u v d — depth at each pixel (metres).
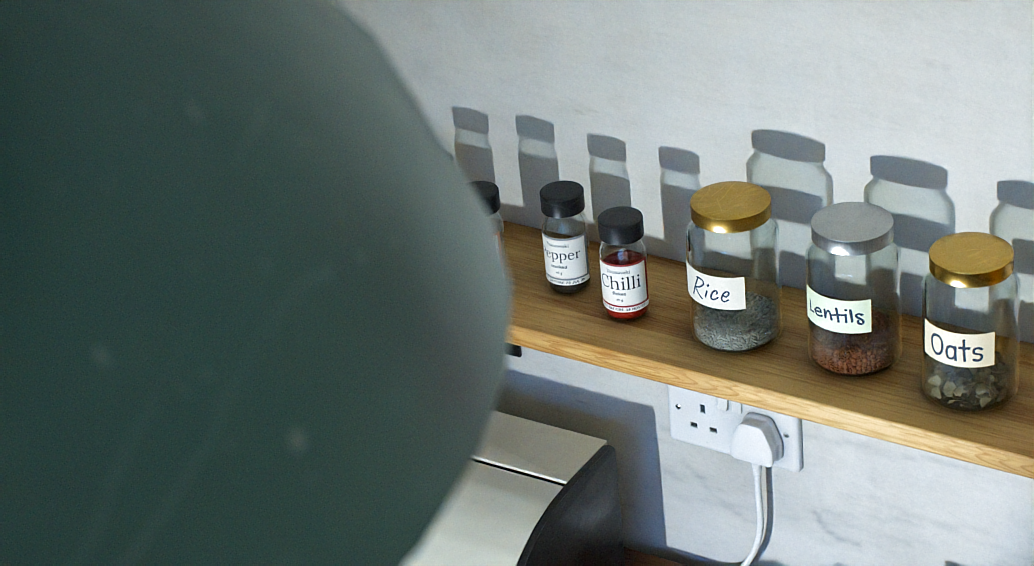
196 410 0.300
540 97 2.298
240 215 0.320
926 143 2.081
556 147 2.318
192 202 0.315
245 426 0.304
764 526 2.408
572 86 2.270
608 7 2.201
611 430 2.461
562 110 2.291
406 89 0.387
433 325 0.346
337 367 0.321
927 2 2.012
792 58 2.116
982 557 2.271
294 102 0.344
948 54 2.025
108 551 0.286
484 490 2.326
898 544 2.321
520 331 2.219
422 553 2.308
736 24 2.132
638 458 2.459
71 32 0.314
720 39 2.149
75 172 0.303
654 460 2.448
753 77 2.149
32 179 0.298
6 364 0.287
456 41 2.322
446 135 2.389
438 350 0.344
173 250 0.309
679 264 2.292
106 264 0.300
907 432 2.025
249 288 0.314
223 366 0.306
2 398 0.285
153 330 0.301
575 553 2.338
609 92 2.249
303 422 0.313
